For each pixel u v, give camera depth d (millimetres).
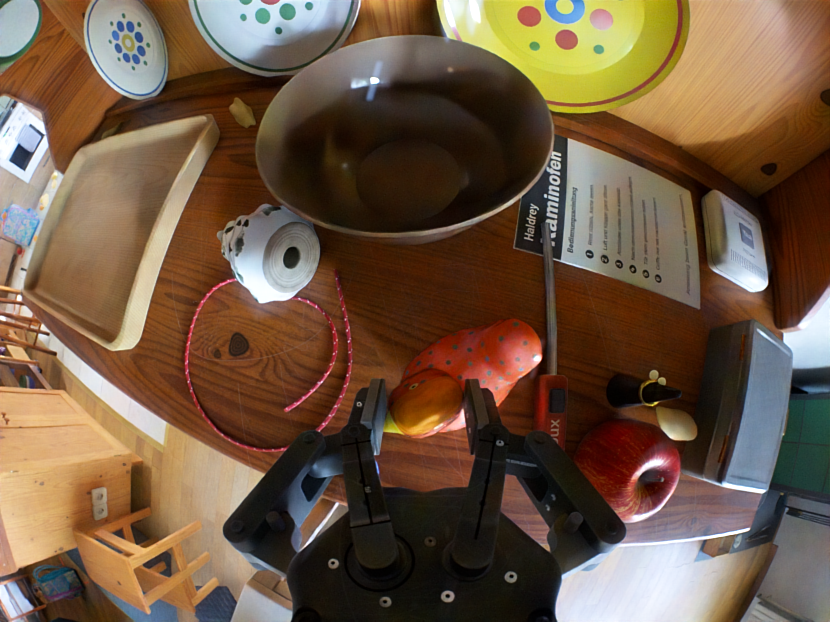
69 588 603
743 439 155
